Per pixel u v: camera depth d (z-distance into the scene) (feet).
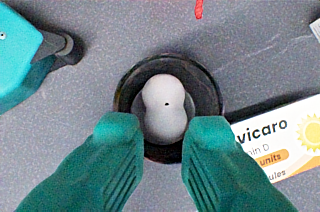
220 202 0.260
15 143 0.645
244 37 0.695
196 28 0.693
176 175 0.652
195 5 0.699
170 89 0.493
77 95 0.663
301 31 0.703
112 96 0.666
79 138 0.652
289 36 0.700
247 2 0.705
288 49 0.696
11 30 0.560
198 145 0.335
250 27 0.699
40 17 0.680
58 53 0.573
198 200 0.326
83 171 0.294
